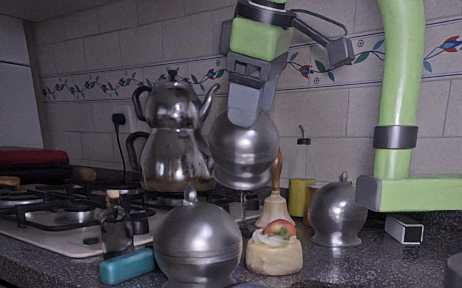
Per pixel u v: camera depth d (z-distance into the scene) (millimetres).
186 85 900
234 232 433
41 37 1546
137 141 1342
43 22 1516
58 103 1581
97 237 663
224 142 520
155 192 925
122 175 1405
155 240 426
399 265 561
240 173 546
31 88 1589
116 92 1352
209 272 418
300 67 924
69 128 1572
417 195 293
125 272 478
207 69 1093
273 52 451
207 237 408
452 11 727
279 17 447
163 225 421
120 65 1309
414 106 284
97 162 1509
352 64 850
